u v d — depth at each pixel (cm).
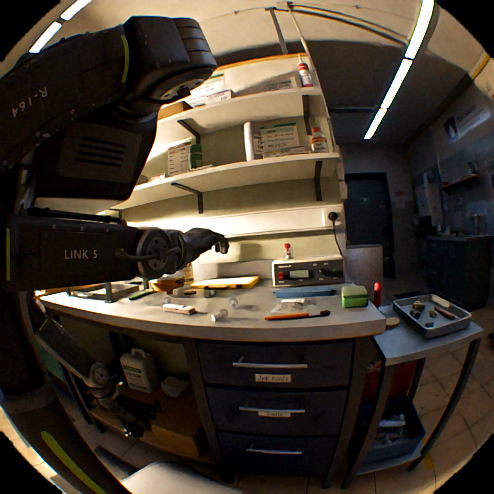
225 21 118.1
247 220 103.4
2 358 9.6
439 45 82.2
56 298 73.5
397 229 404.3
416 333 47.8
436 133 246.0
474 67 72.0
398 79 169.1
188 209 114.7
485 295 154.4
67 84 9.4
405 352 40.8
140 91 17.8
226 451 54.3
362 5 78.4
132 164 26.7
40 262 13.3
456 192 227.6
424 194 297.0
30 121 8.1
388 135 351.0
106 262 20.6
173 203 116.7
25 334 14.2
